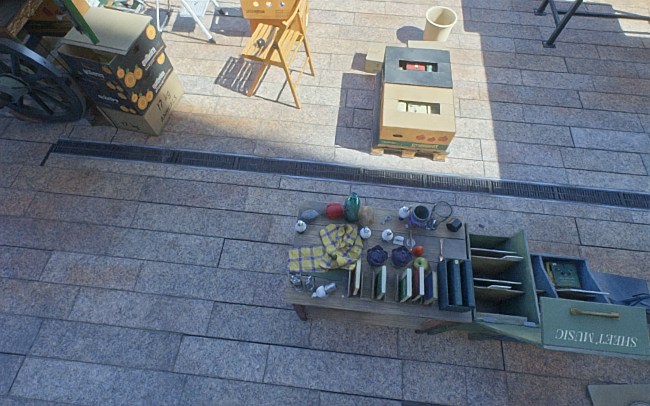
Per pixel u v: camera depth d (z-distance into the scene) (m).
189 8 2.971
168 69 2.679
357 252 1.526
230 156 2.681
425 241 1.572
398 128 2.347
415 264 1.473
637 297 1.853
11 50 2.150
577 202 2.525
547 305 0.974
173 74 2.768
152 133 2.727
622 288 2.233
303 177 2.599
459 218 1.626
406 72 2.574
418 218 1.483
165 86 2.703
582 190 2.581
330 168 2.708
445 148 2.492
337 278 1.486
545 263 2.012
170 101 2.808
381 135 2.438
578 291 1.713
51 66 2.279
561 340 0.953
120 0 2.551
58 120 2.798
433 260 1.531
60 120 2.795
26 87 2.327
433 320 1.749
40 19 2.351
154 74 2.530
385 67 2.592
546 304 0.975
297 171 2.623
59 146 2.707
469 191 2.559
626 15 3.223
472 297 1.332
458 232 1.593
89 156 2.666
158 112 2.689
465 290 1.373
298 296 1.453
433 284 1.315
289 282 1.480
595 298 1.852
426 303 1.410
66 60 2.177
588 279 1.917
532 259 2.027
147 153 2.696
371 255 1.456
